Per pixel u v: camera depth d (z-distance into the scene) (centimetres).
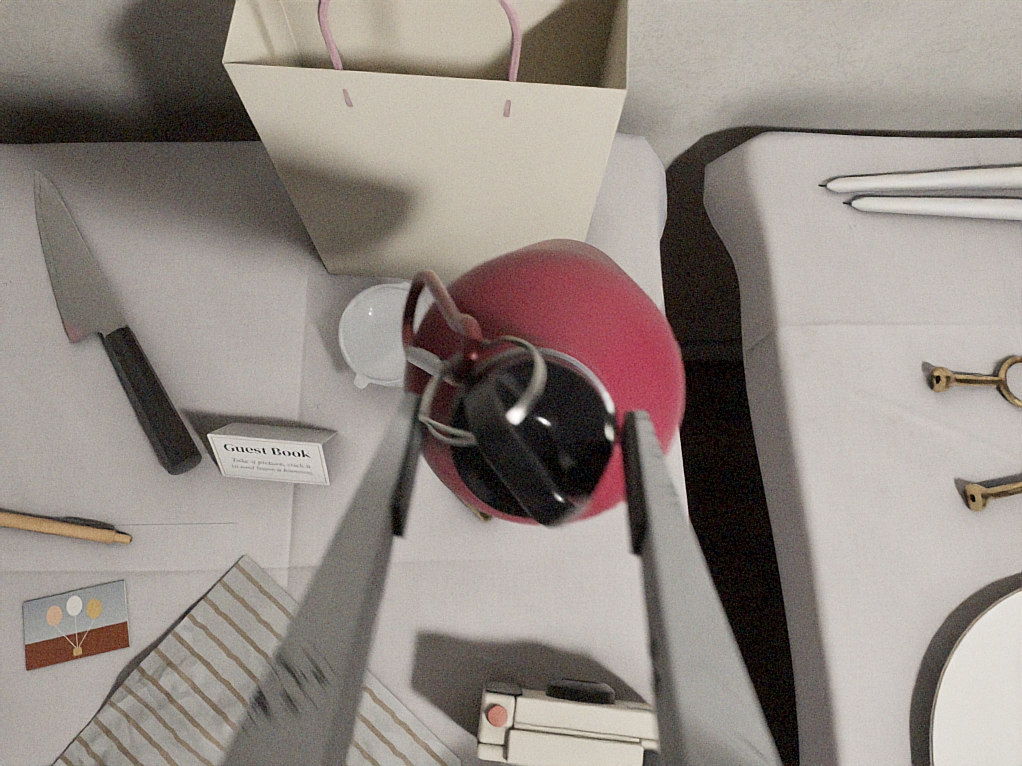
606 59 52.0
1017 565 60.8
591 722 49.4
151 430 60.3
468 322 15.6
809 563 61.1
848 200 70.8
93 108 72.9
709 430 140.4
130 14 61.9
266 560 59.6
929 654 58.6
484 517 59.7
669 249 103.8
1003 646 58.0
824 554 60.7
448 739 55.9
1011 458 63.5
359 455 62.3
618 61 45.7
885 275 68.5
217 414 63.1
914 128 79.2
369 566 12.2
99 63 67.2
